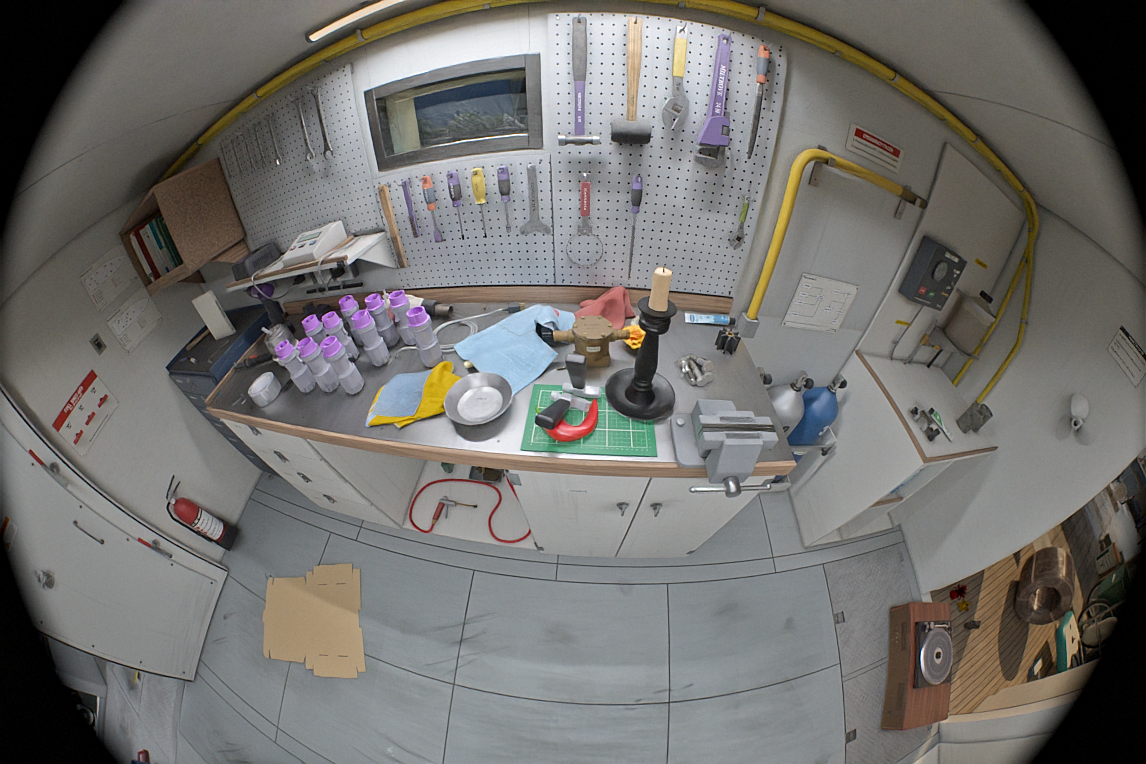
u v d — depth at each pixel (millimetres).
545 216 779
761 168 612
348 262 676
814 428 1064
